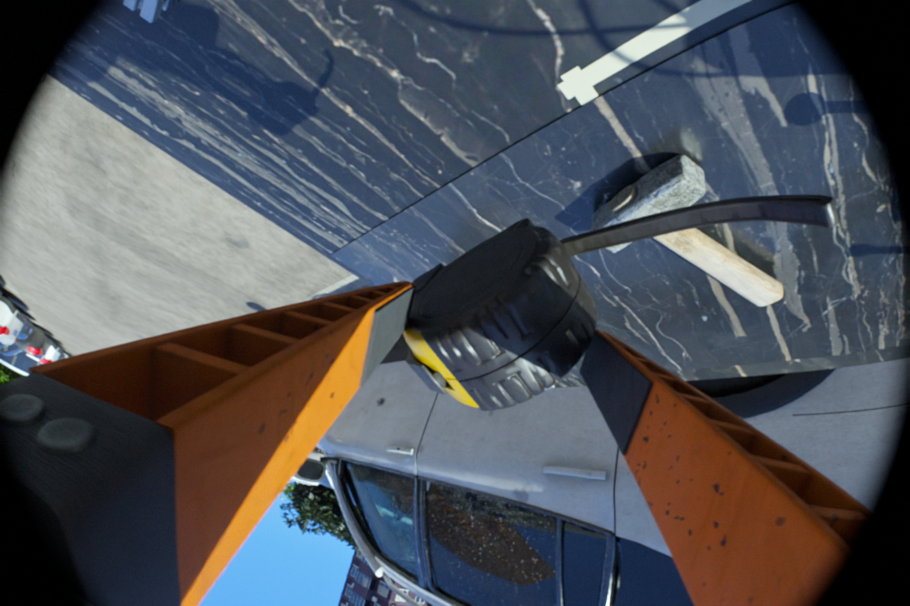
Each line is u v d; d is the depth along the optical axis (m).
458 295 0.140
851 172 0.337
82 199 2.649
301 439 0.067
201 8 0.374
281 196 0.642
